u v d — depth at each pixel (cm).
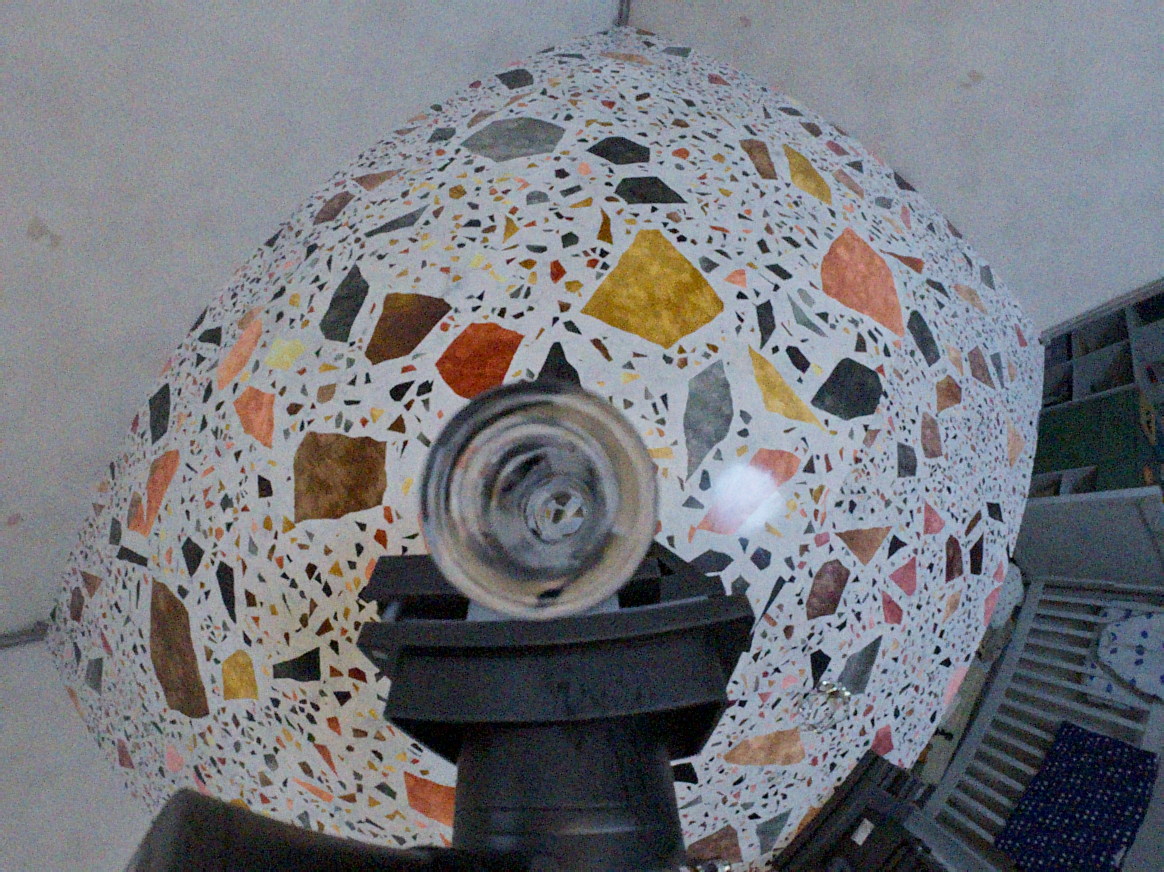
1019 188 34.7
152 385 35.8
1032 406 44.2
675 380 39.6
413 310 39.6
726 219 44.4
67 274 17.8
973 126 33.5
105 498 31.9
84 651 26.6
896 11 27.3
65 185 13.4
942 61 29.0
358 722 30.9
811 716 33.6
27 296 14.8
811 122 52.6
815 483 38.5
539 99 48.2
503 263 41.2
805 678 34.5
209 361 37.2
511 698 7.3
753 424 39.2
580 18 50.2
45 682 22.0
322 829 27.0
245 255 39.8
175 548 32.2
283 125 30.7
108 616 28.6
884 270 45.5
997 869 49.3
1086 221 28.3
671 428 38.6
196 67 17.1
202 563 32.3
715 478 38.0
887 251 46.5
